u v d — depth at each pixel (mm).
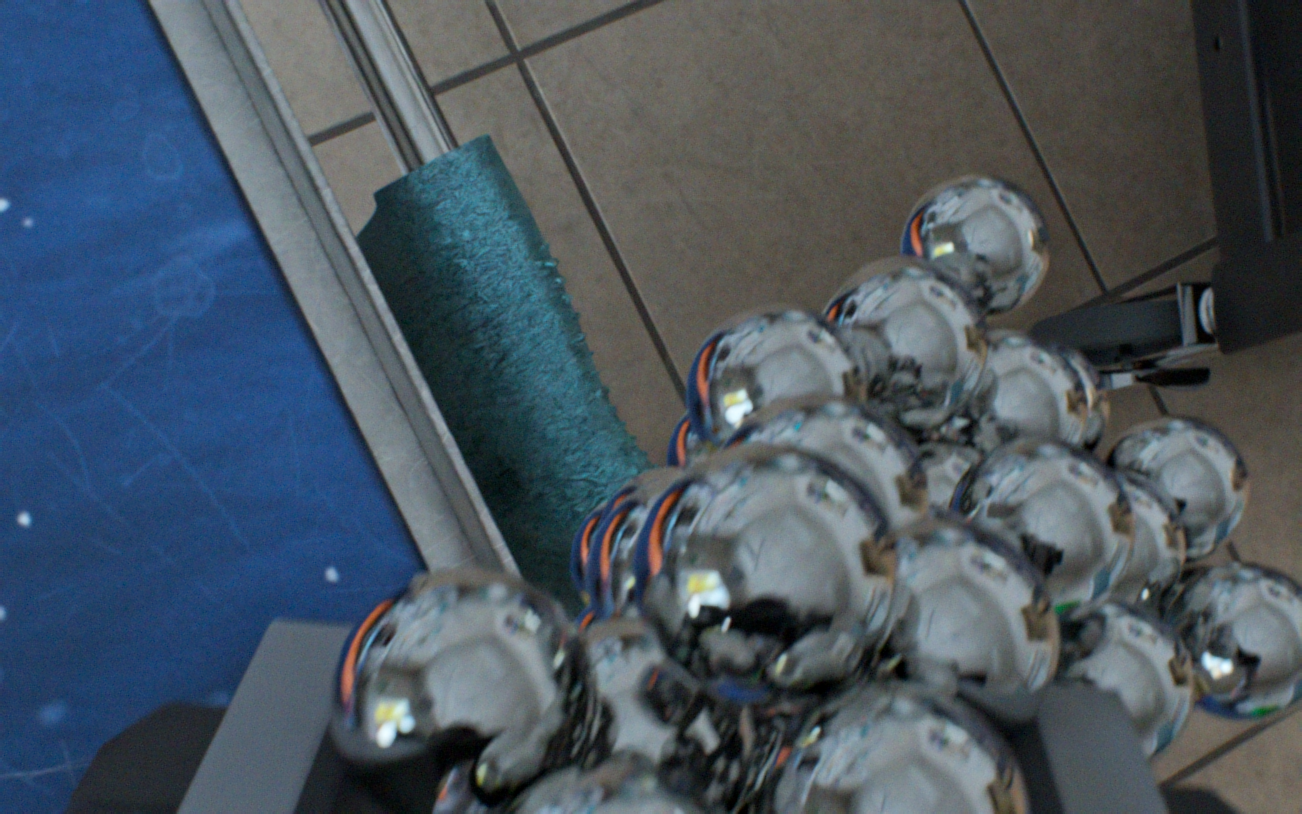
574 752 93
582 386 488
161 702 415
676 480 95
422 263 486
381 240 511
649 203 1274
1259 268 1165
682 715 100
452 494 489
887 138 1328
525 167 1254
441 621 91
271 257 435
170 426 423
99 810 98
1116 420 1348
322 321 494
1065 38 1377
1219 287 1204
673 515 93
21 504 412
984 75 1355
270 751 96
